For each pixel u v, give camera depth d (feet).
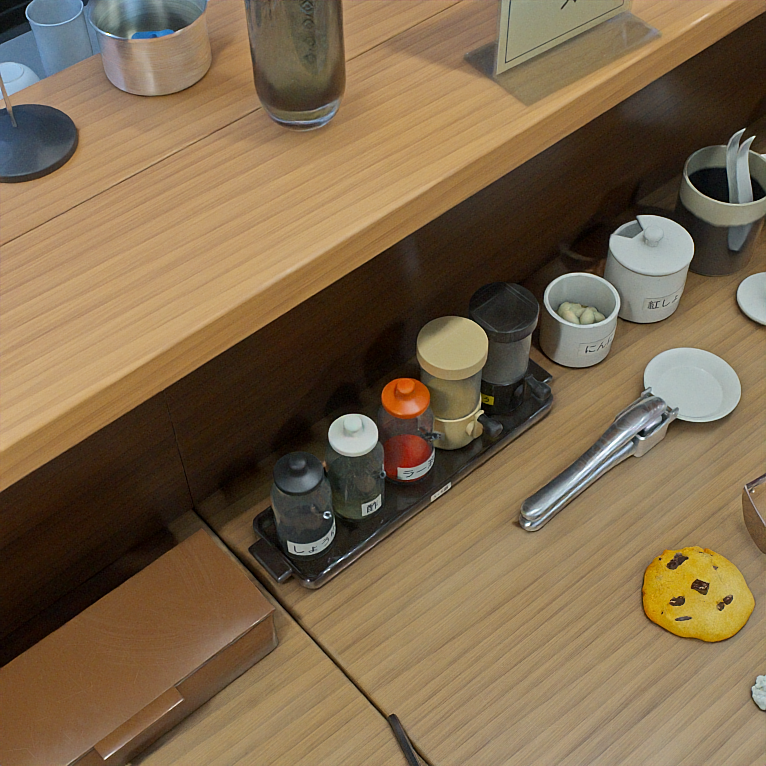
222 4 2.890
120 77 2.635
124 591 2.975
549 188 3.673
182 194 2.451
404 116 2.602
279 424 3.426
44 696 2.800
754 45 4.046
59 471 2.865
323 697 3.008
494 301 3.311
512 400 3.504
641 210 4.140
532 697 2.999
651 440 3.431
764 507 3.350
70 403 2.104
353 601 3.181
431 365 3.173
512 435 3.469
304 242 2.354
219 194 2.449
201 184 2.470
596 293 3.696
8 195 2.458
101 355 2.173
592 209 3.960
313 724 2.963
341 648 3.094
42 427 2.082
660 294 3.683
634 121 3.787
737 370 3.671
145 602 2.955
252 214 2.409
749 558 3.245
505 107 2.616
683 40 2.817
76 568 3.163
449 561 3.255
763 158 3.806
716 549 3.265
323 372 3.418
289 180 2.473
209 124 2.595
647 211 4.136
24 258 2.338
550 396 3.534
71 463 2.878
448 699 2.999
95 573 3.240
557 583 3.206
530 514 3.243
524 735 2.936
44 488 2.865
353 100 2.641
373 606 3.170
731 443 3.494
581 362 3.652
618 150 3.832
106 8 2.680
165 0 2.738
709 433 3.518
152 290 2.277
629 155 3.906
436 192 2.486
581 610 3.153
